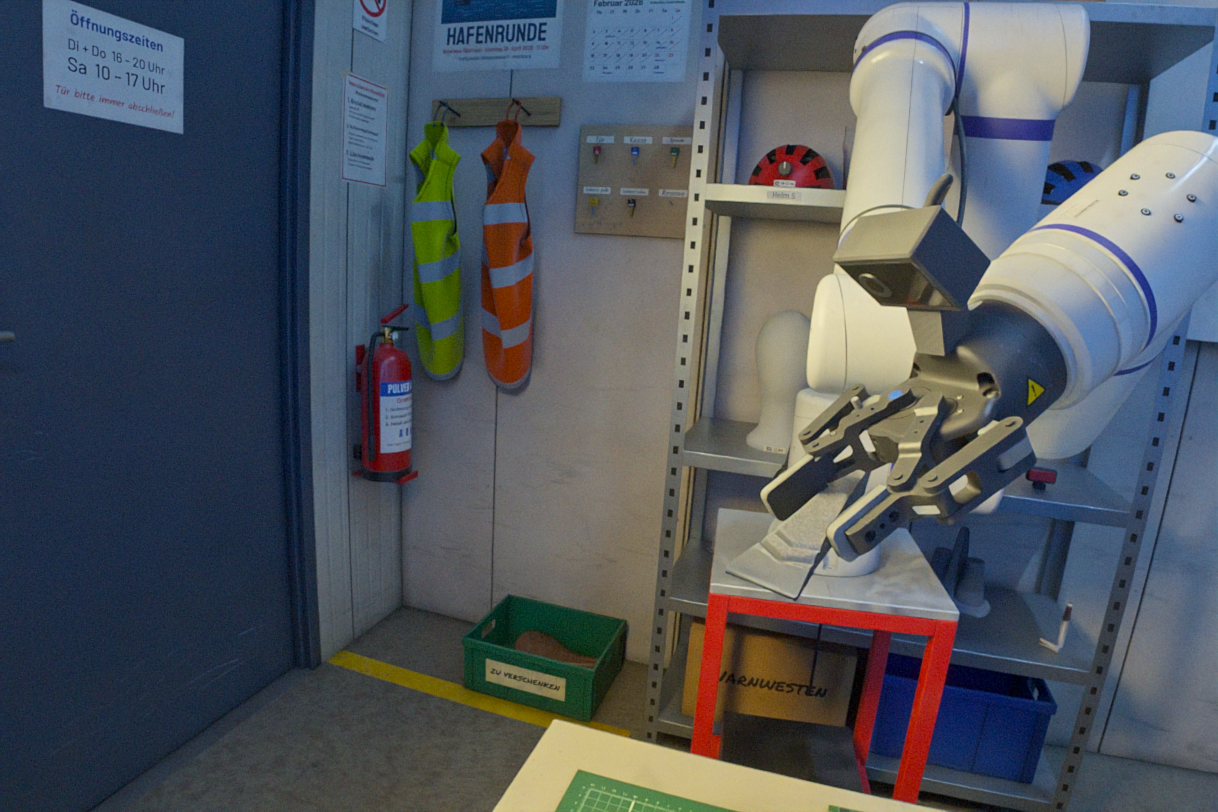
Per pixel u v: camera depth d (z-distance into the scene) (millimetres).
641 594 2096
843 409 423
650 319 1943
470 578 2275
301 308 1750
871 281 368
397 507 2294
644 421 1999
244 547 1713
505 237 1829
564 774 607
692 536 1991
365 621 2181
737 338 1880
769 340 1541
